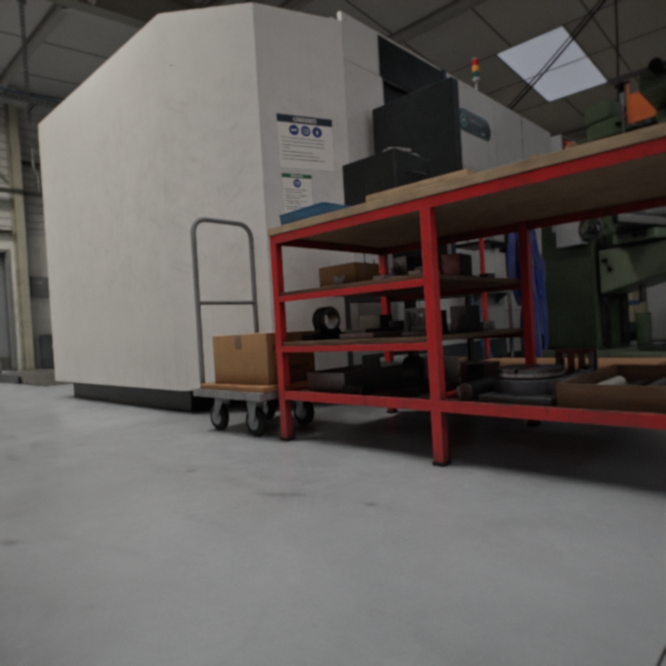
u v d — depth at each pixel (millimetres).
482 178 1467
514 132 4744
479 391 1673
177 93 2904
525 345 2131
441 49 8613
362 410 2764
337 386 2046
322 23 3024
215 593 910
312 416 2417
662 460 1543
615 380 1639
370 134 3238
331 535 1133
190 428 2532
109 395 3838
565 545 1017
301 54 2968
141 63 3061
